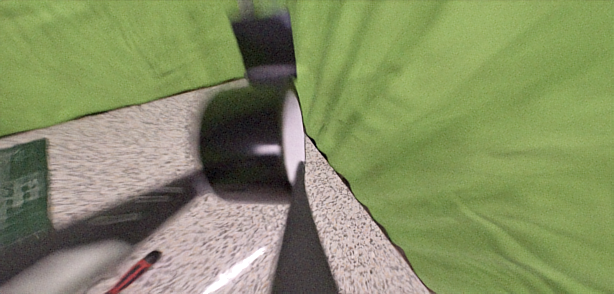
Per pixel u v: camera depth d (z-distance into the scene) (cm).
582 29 11.6
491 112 17.0
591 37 11.4
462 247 27.9
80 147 43.6
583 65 11.8
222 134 7.0
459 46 16.8
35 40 33.4
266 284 36.4
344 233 45.0
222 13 48.1
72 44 36.2
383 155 34.2
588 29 11.4
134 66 45.6
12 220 33.8
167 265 34.9
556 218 17.1
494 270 26.0
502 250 22.8
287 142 15.3
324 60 34.2
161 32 43.8
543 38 13.1
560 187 15.8
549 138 14.6
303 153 15.0
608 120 12.0
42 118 42.7
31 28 32.0
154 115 52.6
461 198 24.5
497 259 24.0
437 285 37.9
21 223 33.8
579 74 12.0
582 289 18.3
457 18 15.7
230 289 34.9
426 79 20.6
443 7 16.1
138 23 40.2
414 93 22.6
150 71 48.8
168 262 35.2
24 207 35.2
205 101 7.8
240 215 42.5
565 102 13.0
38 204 35.8
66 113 45.4
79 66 39.7
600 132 12.6
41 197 36.6
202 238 38.5
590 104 12.2
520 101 15.0
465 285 31.1
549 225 18.0
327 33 31.0
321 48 34.6
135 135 48.1
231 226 40.8
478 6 14.5
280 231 42.3
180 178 6.9
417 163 26.9
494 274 26.1
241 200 8.8
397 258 44.3
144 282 33.0
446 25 16.5
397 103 25.2
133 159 44.6
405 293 40.5
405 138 27.9
